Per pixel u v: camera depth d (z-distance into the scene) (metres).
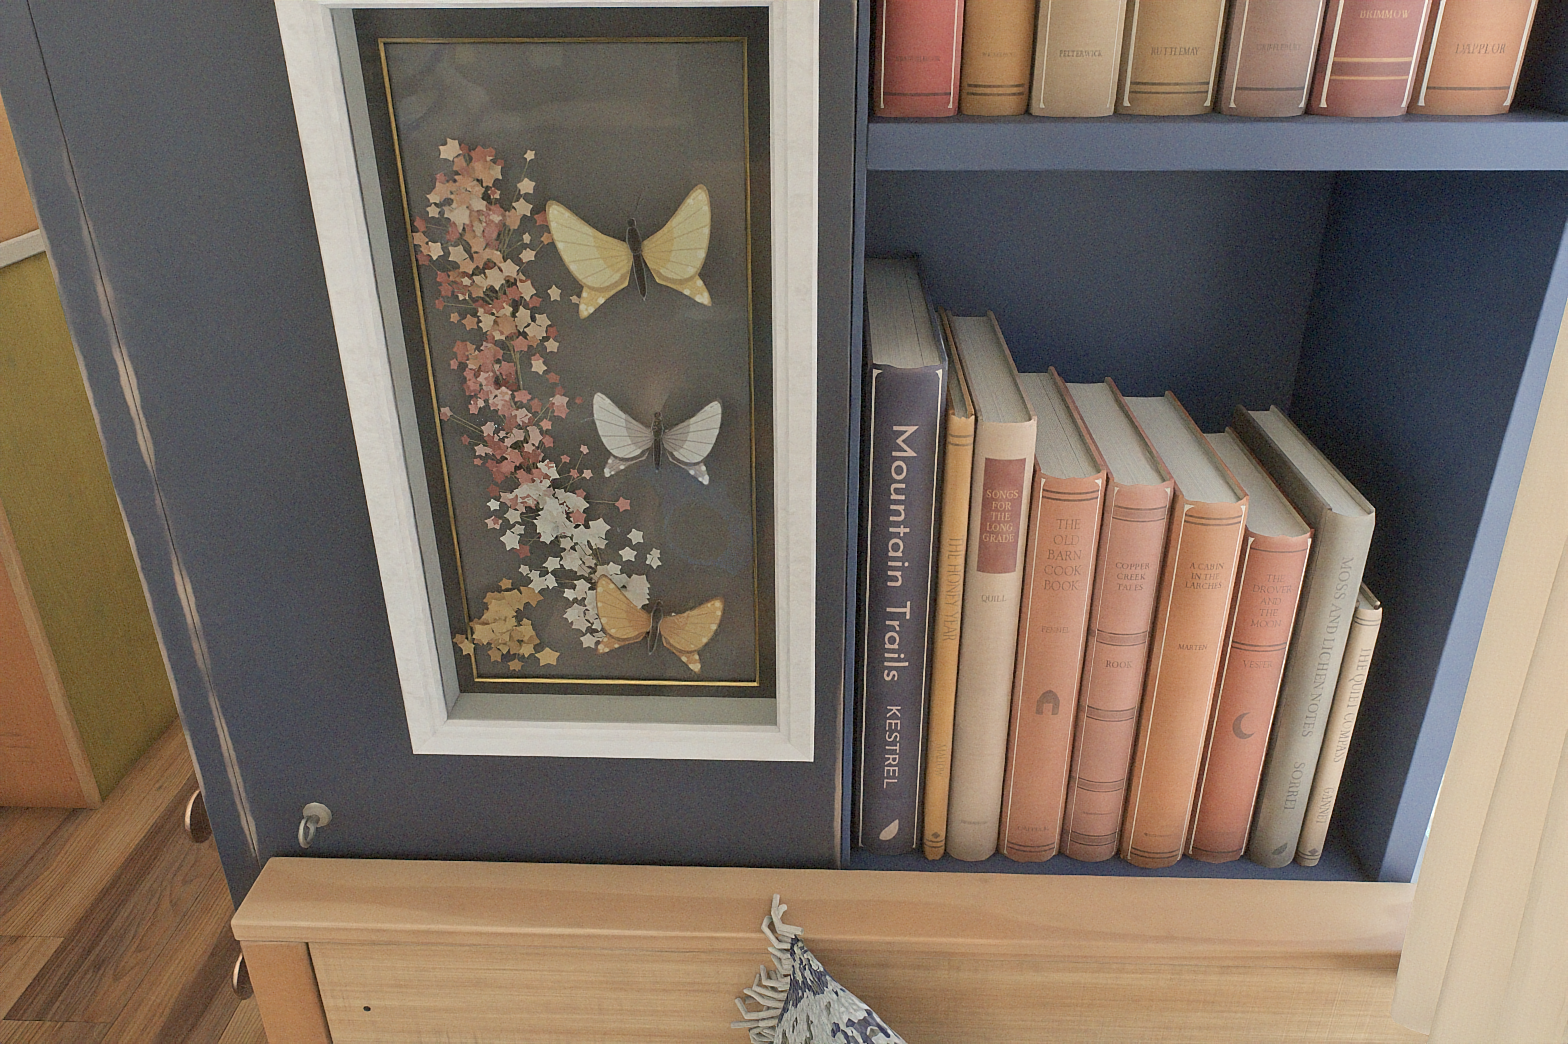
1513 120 0.400
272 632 0.508
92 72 0.408
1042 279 0.630
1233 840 0.555
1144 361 0.648
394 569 0.450
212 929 1.697
